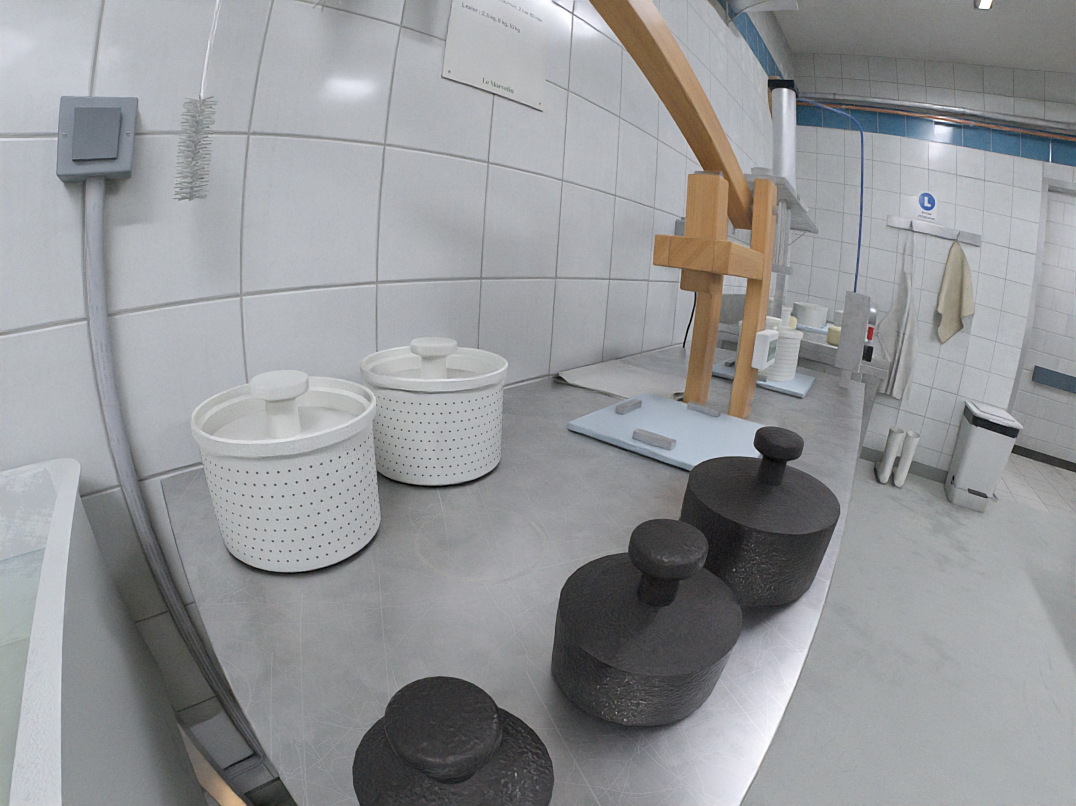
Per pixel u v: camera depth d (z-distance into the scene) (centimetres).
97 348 31.5
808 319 199.3
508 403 77.3
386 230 59.7
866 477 230.9
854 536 171.5
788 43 213.0
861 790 61.0
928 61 164.7
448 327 73.1
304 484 30.4
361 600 30.5
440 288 69.9
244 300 46.7
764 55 172.9
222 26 31.9
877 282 233.1
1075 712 56.8
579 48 77.5
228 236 42.8
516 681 24.9
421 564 35.7
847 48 192.1
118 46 24.3
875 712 82.0
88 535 28.3
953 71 156.2
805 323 200.7
